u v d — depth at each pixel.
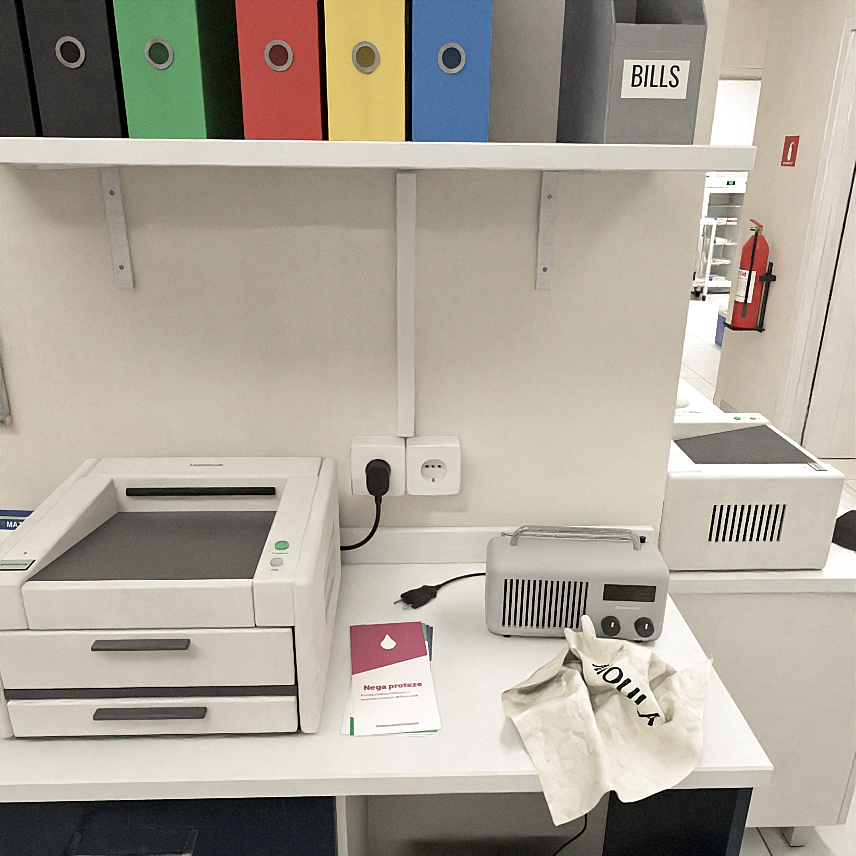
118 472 1.015
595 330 1.107
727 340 4.608
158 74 0.704
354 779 0.792
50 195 1.015
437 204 1.037
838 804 1.650
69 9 0.683
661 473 1.191
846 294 3.673
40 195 1.015
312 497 0.952
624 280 1.083
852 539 1.539
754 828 1.781
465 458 1.170
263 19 0.692
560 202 1.042
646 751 0.825
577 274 1.077
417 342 1.104
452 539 1.187
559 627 1.001
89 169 1.006
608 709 0.848
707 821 0.944
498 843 1.422
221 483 1.013
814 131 3.633
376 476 1.102
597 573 0.967
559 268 1.073
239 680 0.805
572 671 0.896
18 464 1.148
